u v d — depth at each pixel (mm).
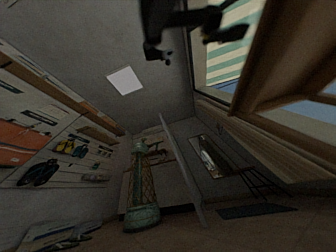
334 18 284
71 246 679
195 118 3075
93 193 1376
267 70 341
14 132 761
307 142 332
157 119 3090
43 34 1291
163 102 2553
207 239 475
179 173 1472
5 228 711
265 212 674
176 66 1867
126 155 2573
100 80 1872
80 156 1381
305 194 955
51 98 1481
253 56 339
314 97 474
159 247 480
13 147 721
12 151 706
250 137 950
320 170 572
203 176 1714
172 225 767
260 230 470
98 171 1593
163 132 3091
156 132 3188
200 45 1489
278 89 491
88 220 1177
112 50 1531
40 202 913
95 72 1747
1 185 769
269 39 297
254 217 636
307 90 489
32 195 891
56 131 1312
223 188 1489
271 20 267
